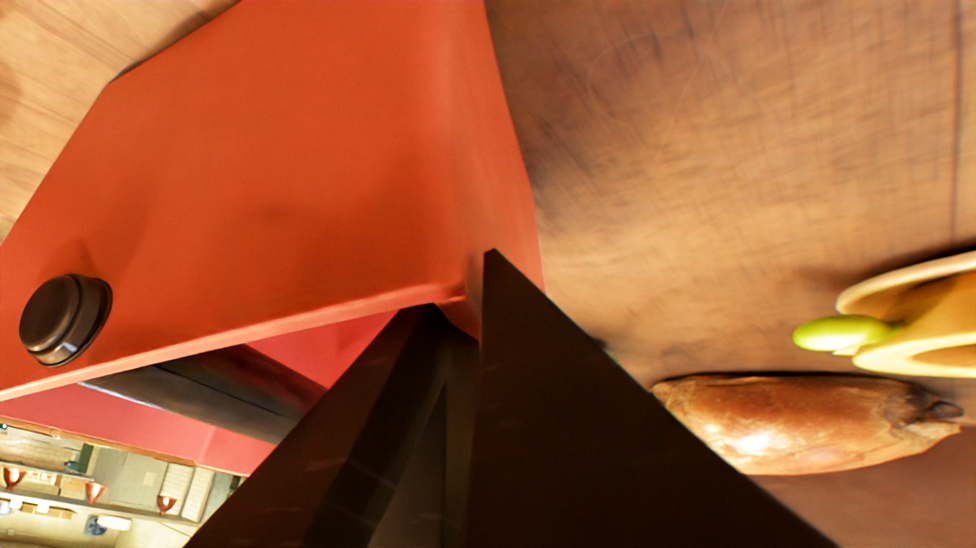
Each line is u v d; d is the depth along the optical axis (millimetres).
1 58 160
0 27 146
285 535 52
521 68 121
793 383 251
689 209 156
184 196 97
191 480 4122
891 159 129
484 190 79
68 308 95
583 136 137
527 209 141
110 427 214
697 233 166
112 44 144
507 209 101
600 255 192
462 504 64
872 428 240
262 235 78
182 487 6872
